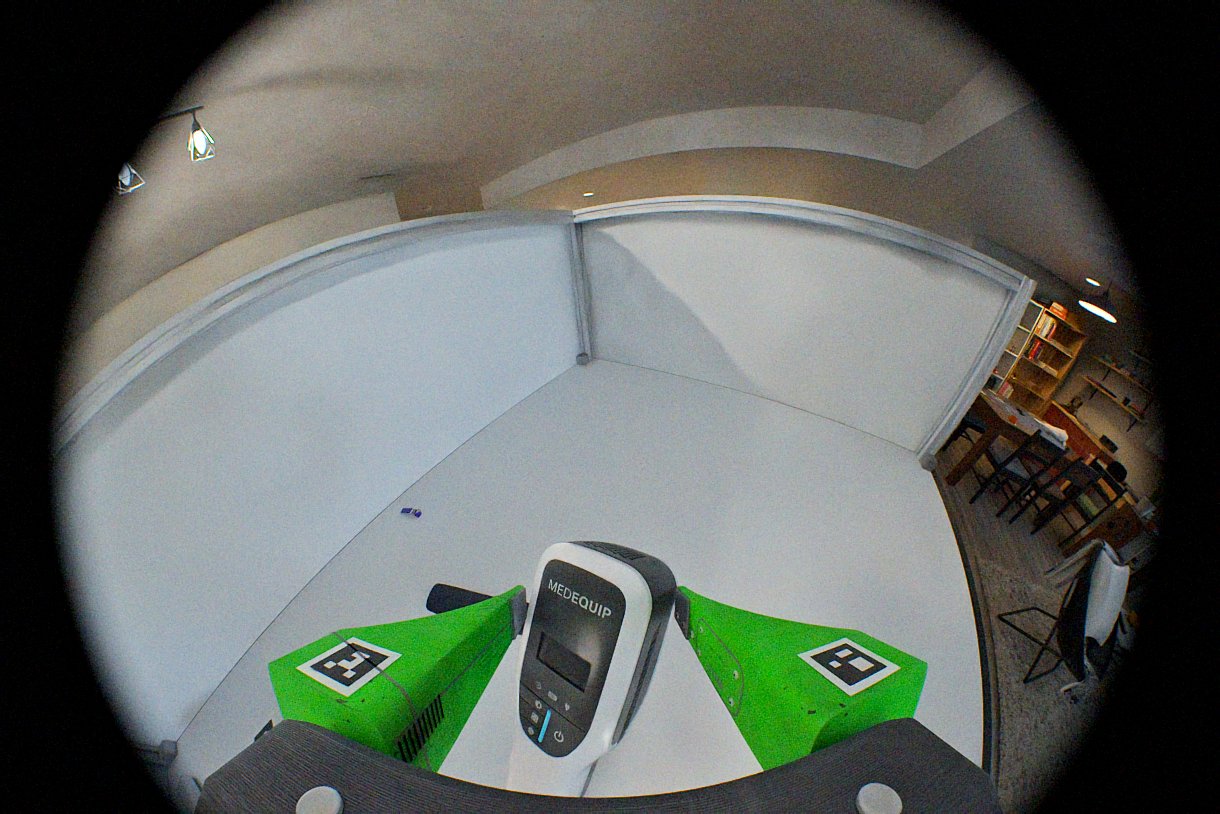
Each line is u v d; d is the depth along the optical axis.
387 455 0.487
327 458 0.366
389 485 0.507
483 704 0.246
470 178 1.708
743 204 0.421
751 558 0.382
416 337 0.463
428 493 0.540
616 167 1.522
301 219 0.888
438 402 0.567
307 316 0.262
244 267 0.689
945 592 0.238
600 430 0.664
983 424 1.134
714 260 0.569
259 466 0.247
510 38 0.309
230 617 0.181
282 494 0.292
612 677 0.084
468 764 0.183
